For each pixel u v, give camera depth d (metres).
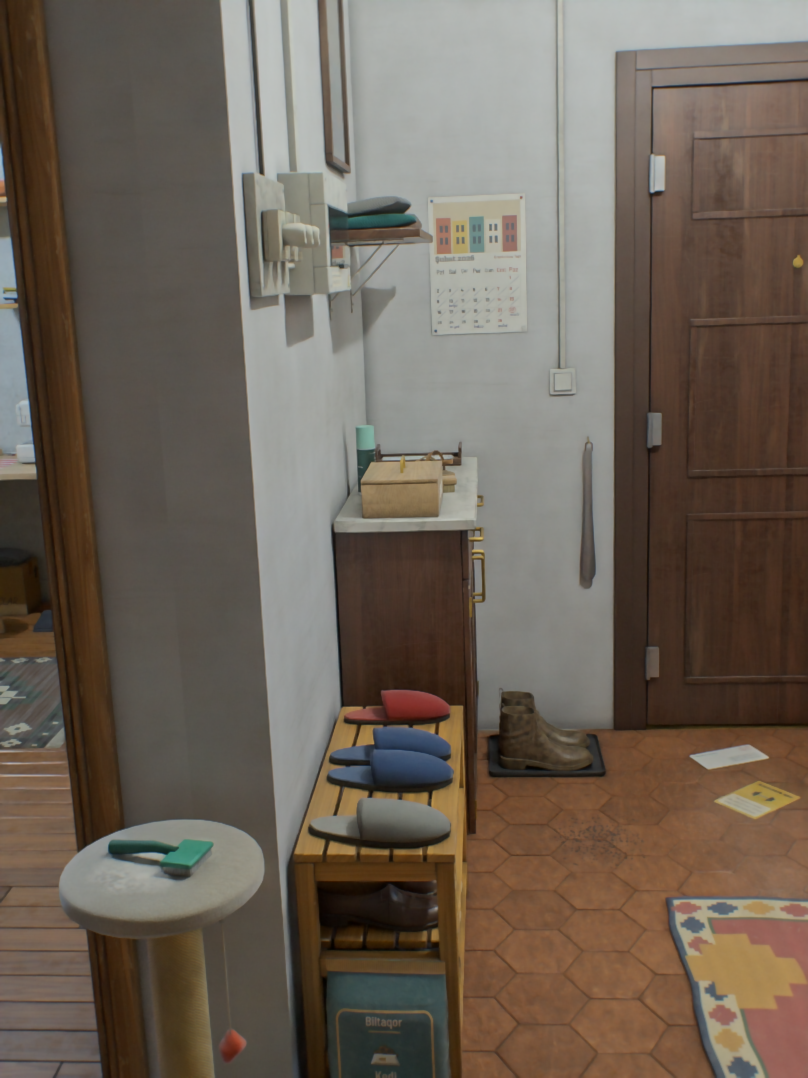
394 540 2.868
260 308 2.028
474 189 3.581
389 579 2.892
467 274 3.637
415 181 3.588
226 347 1.888
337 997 2.098
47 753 3.920
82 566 1.966
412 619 2.911
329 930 2.257
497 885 2.975
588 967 2.614
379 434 3.772
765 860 3.046
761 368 3.645
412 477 2.861
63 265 1.856
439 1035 2.077
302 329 2.486
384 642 2.929
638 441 3.707
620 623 3.841
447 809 2.302
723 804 3.364
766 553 3.775
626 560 3.792
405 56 3.509
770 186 3.523
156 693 2.032
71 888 1.777
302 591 2.412
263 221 1.936
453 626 2.907
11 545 5.740
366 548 2.878
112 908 1.715
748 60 3.431
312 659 2.526
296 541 2.351
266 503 2.044
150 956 1.888
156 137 1.822
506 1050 2.348
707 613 3.833
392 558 2.879
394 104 3.542
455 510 2.923
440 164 3.572
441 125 3.546
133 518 1.964
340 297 3.149
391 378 3.729
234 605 1.986
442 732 2.684
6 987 2.623
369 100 3.544
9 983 2.638
